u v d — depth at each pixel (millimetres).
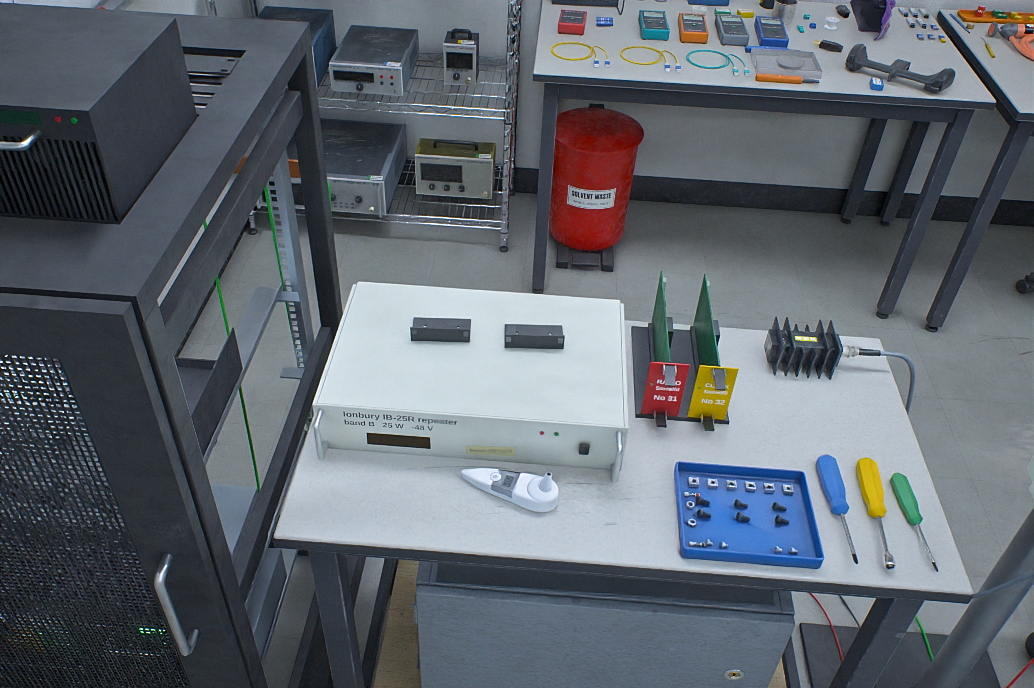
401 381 1262
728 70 2400
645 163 3225
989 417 2516
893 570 1154
